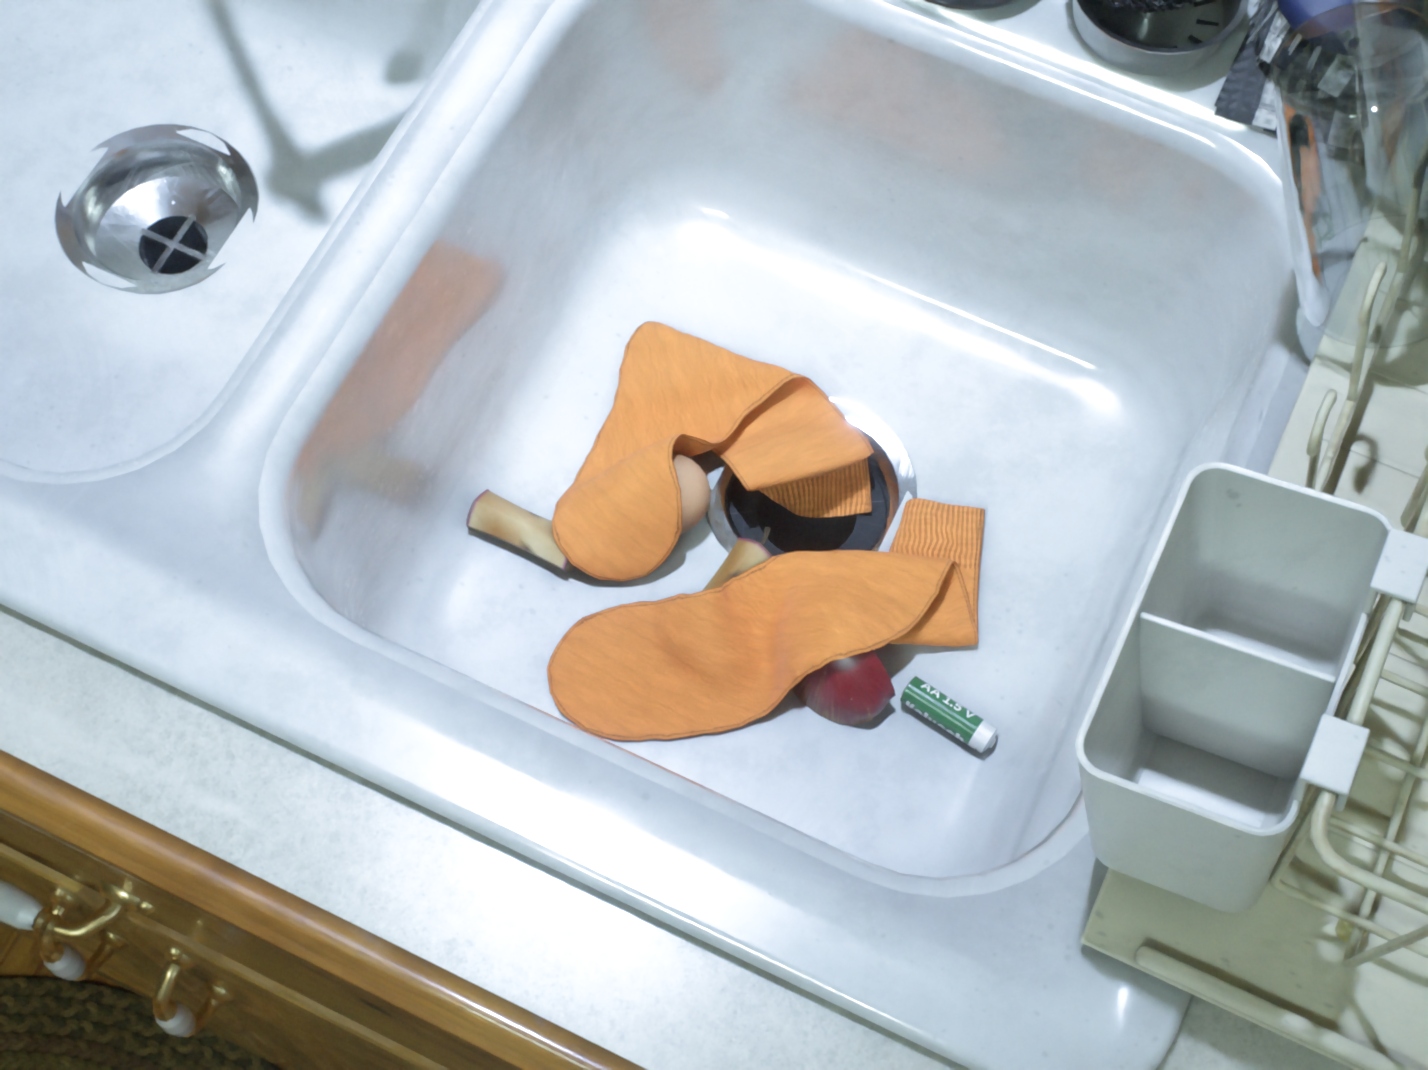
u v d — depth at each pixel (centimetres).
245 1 112.8
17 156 109.7
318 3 110.5
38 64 112.3
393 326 86.8
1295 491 67.8
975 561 99.4
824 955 73.3
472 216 90.2
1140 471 101.9
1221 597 75.8
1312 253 86.6
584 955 74.4
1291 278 86.7
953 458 102.8
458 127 88.6
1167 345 100.5
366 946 74.5
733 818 75.5
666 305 106.3
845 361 105.0
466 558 99.7
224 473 81.3
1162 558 67.9
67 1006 162.6
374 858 75.8
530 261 99.0
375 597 96.1
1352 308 84.1
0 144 110.0
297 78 112.1
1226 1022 73.7
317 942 74.8
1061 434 103.3
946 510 100.6
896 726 96.5
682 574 99.8
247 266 107.0
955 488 102.0
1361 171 88.3
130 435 102.6
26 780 77.0
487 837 76.3
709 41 97.8
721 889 74.3
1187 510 69.6
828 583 96.4
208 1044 161.5
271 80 112.1
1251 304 91.3
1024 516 101.4
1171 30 91.1
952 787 95.2
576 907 75.2
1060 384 104.4
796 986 74.0
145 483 81.0
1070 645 97.7
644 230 107.5
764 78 98.8
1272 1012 70.7
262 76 112.2
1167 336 100.1
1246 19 91.8
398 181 87.4
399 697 77.3
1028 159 95.0
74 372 104.1
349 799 76.8
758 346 105.4
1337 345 83.3
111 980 150.9
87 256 107.5
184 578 79.3
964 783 95.3
